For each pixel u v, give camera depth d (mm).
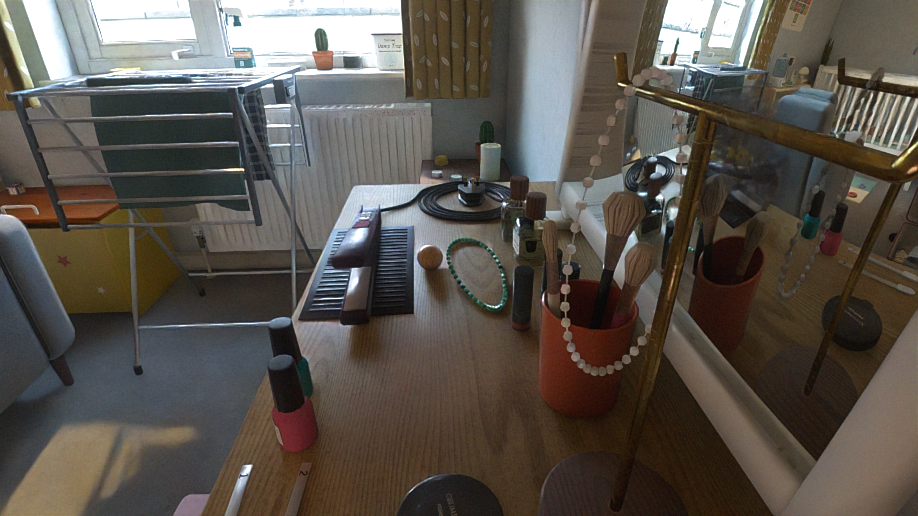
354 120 1800
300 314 523
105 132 1307
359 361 455
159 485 1160
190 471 1199
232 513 312
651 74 221
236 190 1388
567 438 371
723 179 312
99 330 1748
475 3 1592
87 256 1672
